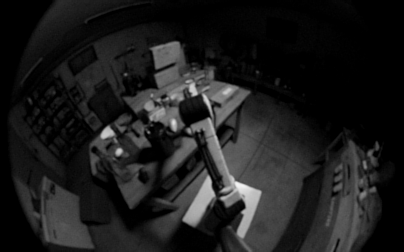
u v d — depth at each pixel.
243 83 2.836
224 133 1.419
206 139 0.226
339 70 0.915
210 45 2.941
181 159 0.583
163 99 0.853
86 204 0.679
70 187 1.016
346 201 0.192
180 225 0.901
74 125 1.604
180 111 0.217
